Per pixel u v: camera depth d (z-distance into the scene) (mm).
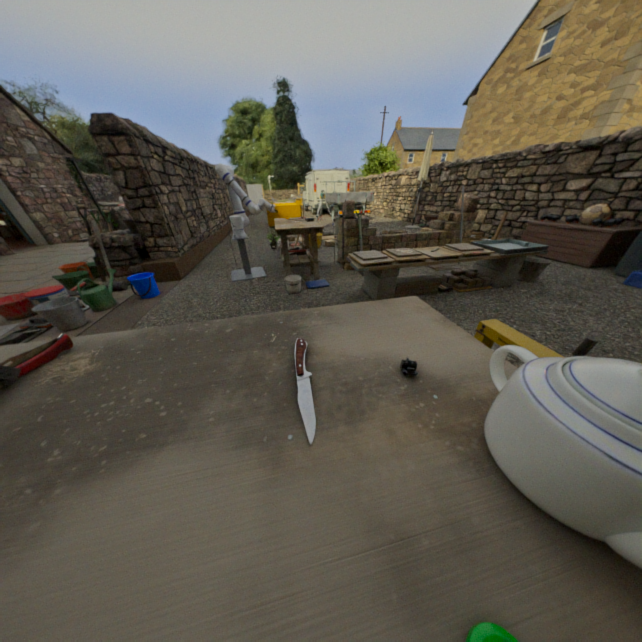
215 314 2177
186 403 339
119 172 2539
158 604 173
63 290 2246
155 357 439
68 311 1922
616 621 160
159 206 2802
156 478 250
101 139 2359
